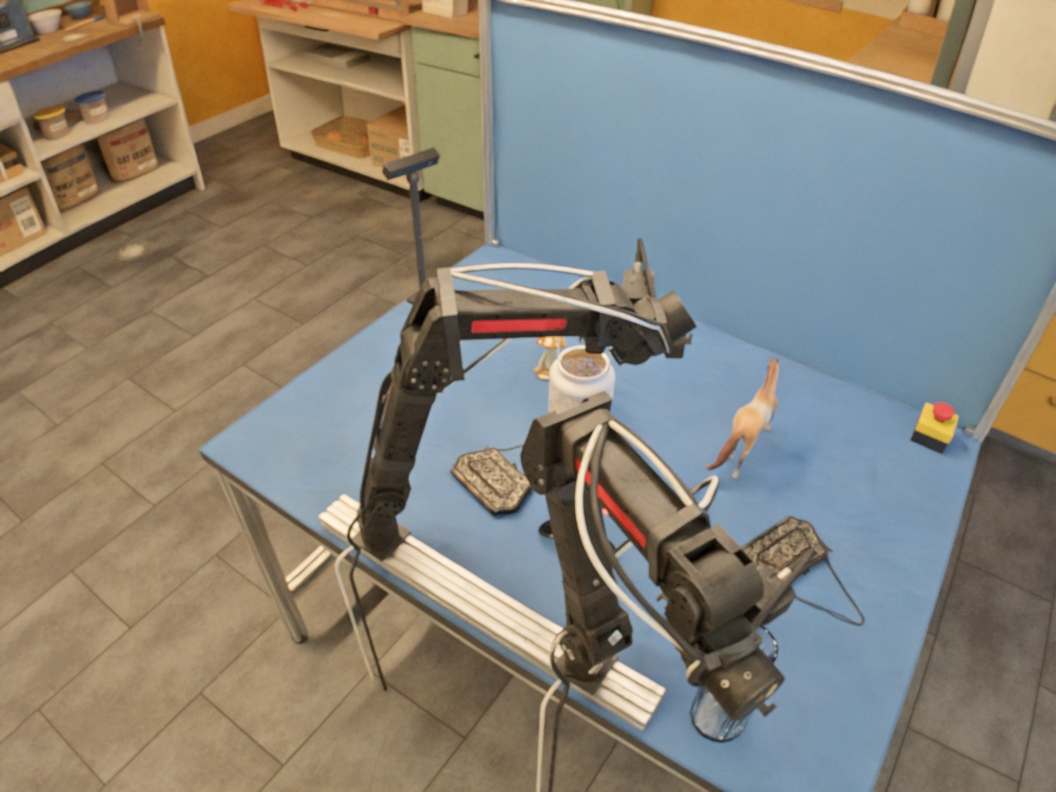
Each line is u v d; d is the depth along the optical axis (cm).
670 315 98.4
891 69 157.1
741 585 61.3
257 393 250.0
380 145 350.1
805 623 110.3
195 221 337.2
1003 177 112.8
